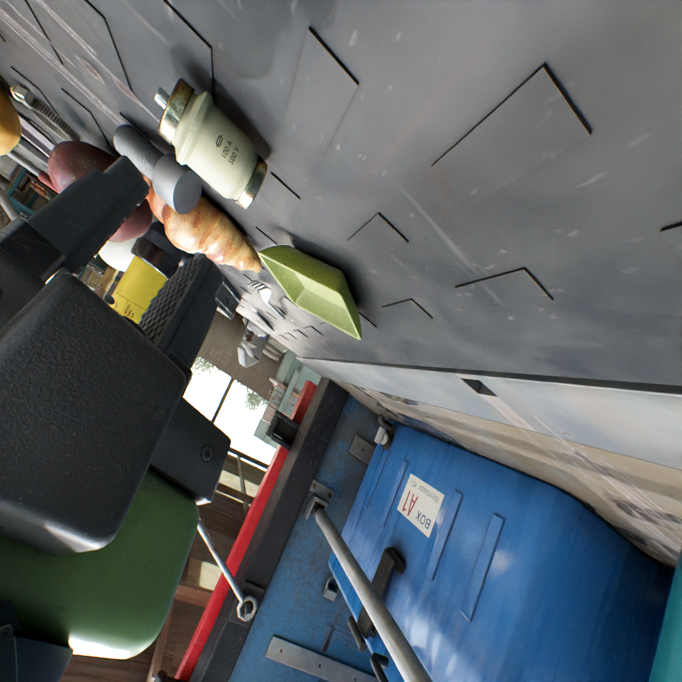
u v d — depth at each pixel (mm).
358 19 106
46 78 296
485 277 179
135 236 371
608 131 95
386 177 158
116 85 233
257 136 188
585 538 495
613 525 510
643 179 100
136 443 72
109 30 186
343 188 184
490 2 86
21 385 59
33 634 72
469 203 141
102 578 80
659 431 212
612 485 352
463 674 500
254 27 131
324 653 1060
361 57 116
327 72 127
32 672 67
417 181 149
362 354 496
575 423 272
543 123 100
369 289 280
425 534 677
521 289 168
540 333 194
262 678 991
